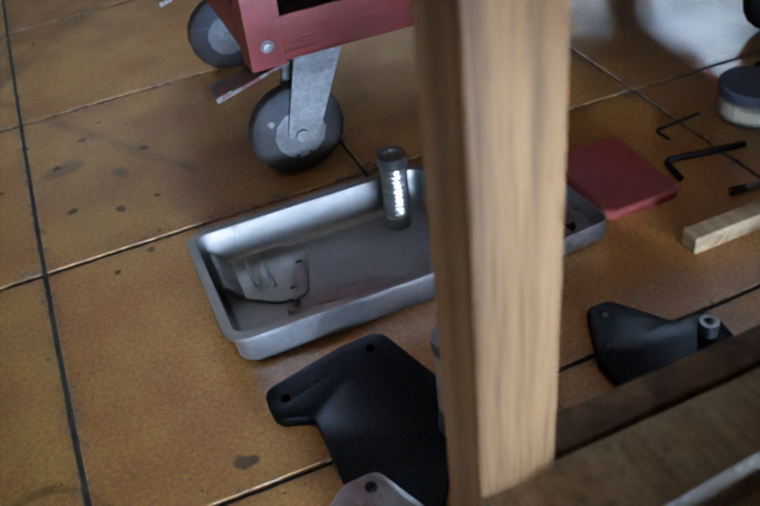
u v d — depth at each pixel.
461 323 0.266
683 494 0.295
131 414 0.679
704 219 0.805
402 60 1.115
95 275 0.823
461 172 0.226
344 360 0.691
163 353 0.730
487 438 0.288
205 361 0.718
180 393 0.692
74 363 0.730
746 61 1.038
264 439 0.648
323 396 0.663
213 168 0.953
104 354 0.735
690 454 0.313
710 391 0.335
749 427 0.319
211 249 0.799
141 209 0.903
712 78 1.012
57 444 0.660
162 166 0.966
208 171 0.949
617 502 0.300
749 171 0.864
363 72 1.099
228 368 0.710
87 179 0.961
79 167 0.983
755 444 0.313
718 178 0.854
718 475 0.299
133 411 0.681
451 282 0.262
